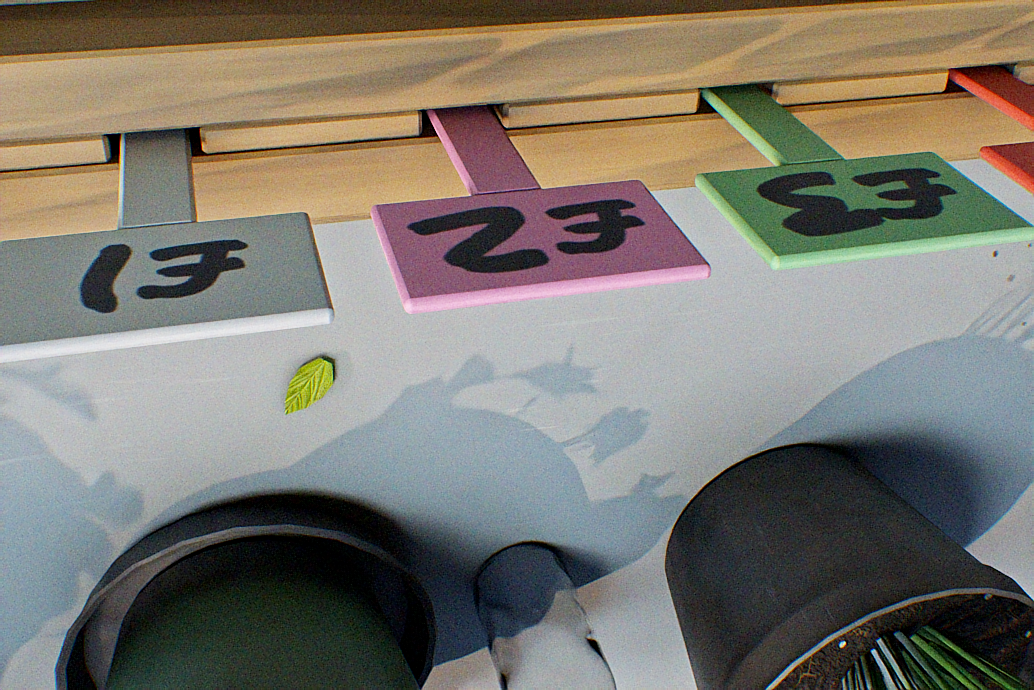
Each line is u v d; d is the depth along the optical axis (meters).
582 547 0.466
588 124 0.303
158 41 0.267
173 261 0.227
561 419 0.428
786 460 0.455
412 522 0.436
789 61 0.308
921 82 0.324
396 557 0.443
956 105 0.330
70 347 0.203
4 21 0.277
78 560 0.405
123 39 0.268
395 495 0.426
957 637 0.398
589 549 0.468
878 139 0.329
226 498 0.407
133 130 0.272
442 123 0.288
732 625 0.409
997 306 0.456
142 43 0.266
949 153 0.338
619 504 0.459
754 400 0.448
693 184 0.368
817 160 0.275
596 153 0.307
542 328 0.404
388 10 0.291
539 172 0.306
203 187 0.284
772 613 0.395
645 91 0.302
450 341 0.397
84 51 0.261
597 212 0.249
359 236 0.366
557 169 0.307
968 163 0.414
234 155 0.283
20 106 0.262
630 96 0.303
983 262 0.441
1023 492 0.522
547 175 0.307
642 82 0.300
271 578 0.392
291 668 0.351
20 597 0.406
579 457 0.440
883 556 0.395
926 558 0.395
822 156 0.277
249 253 0.230
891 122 0.327
